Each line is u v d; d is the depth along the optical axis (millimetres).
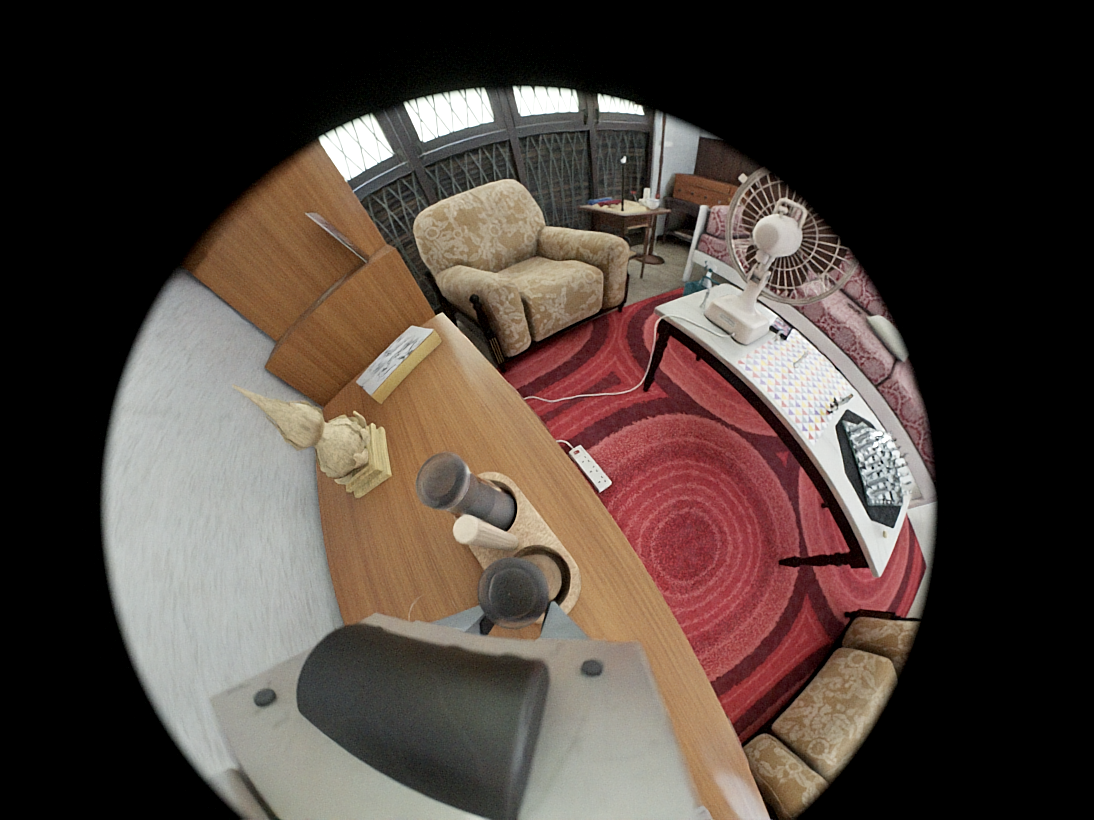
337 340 392
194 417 155
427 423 322
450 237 787
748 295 353
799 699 367
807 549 593
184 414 138
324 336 364
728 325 447
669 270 1176
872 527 233
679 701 162
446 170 553
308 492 366
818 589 532
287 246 209
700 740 140
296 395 424
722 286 524
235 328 243
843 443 303
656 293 1127
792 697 415
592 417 990
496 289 708
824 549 559
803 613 536
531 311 874
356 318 377
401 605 260
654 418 919
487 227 800
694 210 803
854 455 281
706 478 802
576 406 1023
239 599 163
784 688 473
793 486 671
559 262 891
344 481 266
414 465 307
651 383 896
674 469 847
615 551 220
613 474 906
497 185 638
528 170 674
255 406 287
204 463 167
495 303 753
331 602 301
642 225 790
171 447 117
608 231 1222
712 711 147
